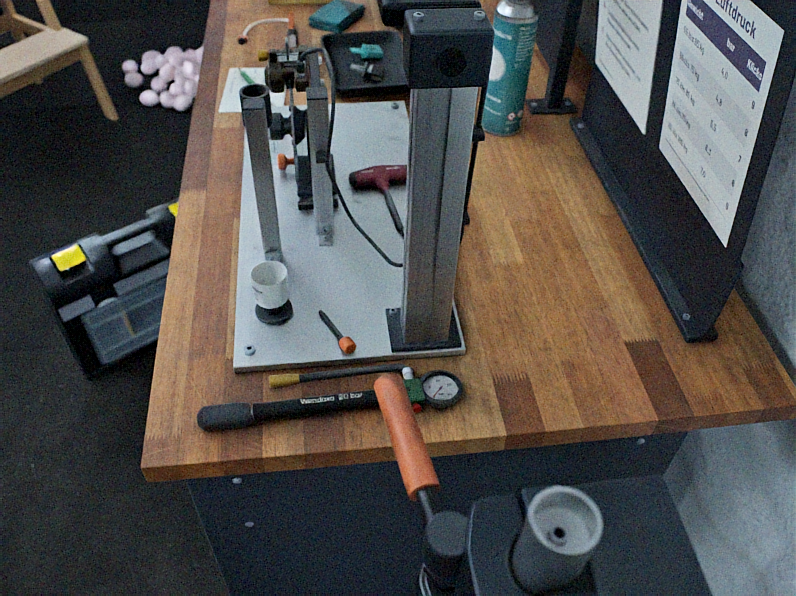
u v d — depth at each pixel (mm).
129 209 2283
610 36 974
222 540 865
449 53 535
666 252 896
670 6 774
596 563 294
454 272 718
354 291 855
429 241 683
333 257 896
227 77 1232
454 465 803
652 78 861
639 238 939
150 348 1849
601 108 1064
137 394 1771
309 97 781
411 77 552
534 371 791
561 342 822
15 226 2210
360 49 1280
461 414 748
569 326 840
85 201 2306
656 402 765
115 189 2355
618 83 979
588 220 981
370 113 1138
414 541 934
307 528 870
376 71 1225
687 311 846
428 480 349
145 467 693
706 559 1148
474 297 870
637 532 304
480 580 292
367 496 830
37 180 2381
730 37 658
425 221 664
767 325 937
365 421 738
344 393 739
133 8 3343
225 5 1443
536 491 317
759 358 813
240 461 705
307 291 852
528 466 827
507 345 817
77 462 1629
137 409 1739
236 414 712
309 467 728
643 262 924
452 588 438
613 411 755
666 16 790
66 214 2258
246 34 1351
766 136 631
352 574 987
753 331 842
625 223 968
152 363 1842
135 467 1626
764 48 605
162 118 2668
